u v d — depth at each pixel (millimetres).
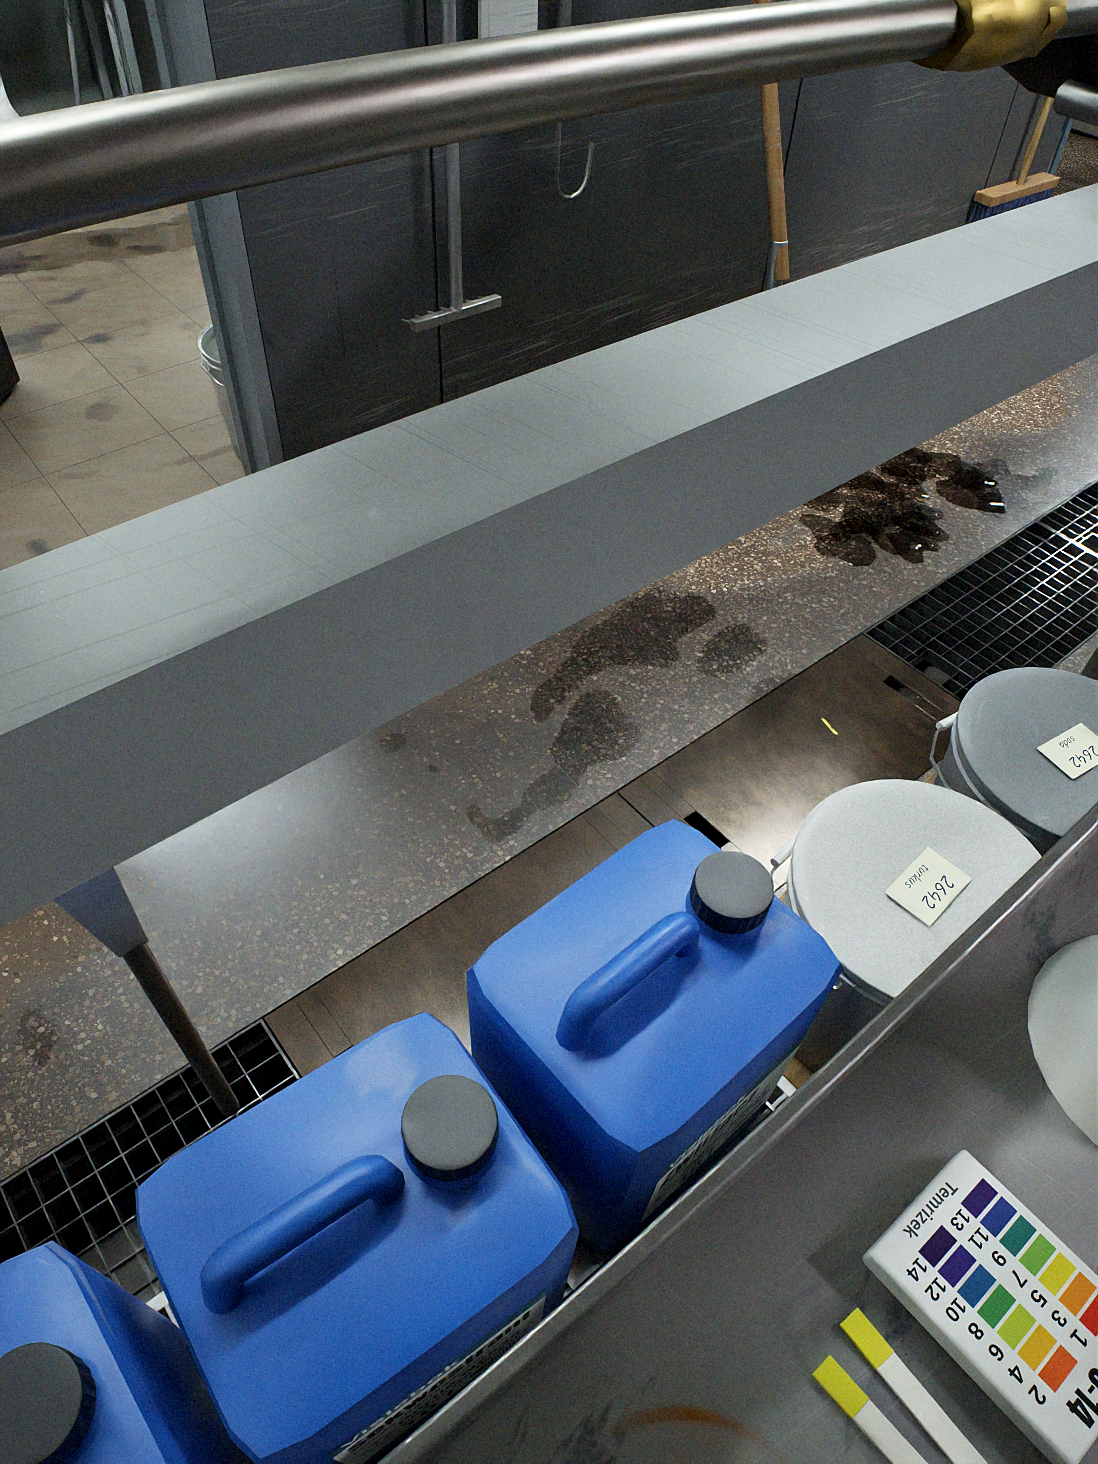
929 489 2136
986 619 1837
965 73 2377
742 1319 328
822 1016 1011
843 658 1748
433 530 185
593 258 1986
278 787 1506
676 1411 308
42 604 167
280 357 1670
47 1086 1173
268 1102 605
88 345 2485
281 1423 486
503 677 1686
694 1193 338
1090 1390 303
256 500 190
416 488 194
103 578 172
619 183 1906
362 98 201
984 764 1087
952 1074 390
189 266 2840
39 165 170
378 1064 622
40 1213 1156
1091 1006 389
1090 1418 297
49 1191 1139
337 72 198
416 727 1601
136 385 2344
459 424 211
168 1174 570
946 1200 345
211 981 1279
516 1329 640
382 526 185
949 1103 382
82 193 177
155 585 171
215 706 172
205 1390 664
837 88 2123
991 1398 310
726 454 228
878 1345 321
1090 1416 298
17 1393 461
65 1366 471
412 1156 557
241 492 191
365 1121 596
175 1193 563
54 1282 526
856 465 274
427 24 1466
